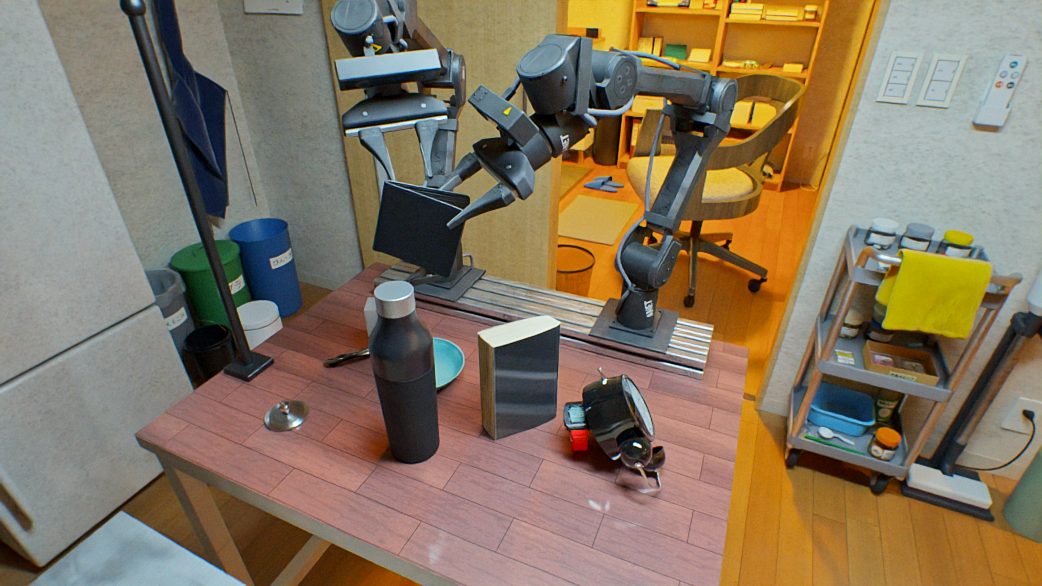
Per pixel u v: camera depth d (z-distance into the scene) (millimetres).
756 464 1739
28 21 1103
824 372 1469
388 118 681
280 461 771
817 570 1428
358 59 631
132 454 1545
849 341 1570
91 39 1757
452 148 1042
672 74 728
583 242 3138
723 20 3466
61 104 1194
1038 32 1169
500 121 573
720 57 3698
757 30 3654
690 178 880
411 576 680
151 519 1558
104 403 1438
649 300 932
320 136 2226
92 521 1477
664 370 947
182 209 2193
